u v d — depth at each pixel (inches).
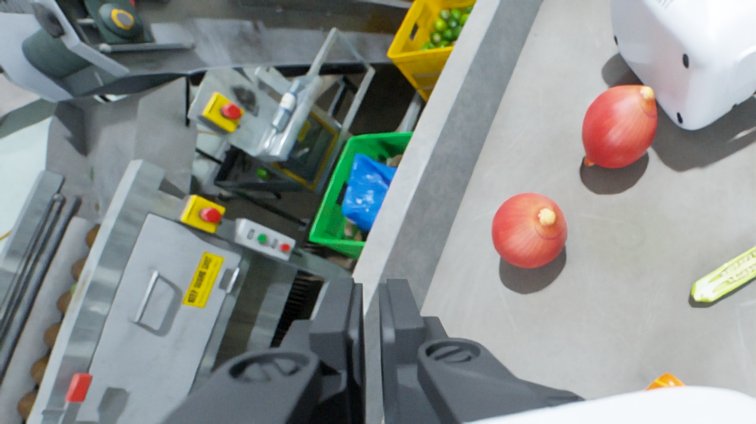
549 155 14.50
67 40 21.18
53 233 36.67
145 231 26.21
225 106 28.52
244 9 32.12
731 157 12.28
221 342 34.96
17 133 44.52
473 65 13.70
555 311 12.56
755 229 11.38
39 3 19.44
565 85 15.34
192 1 28.01
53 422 22.18
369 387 12.35
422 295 14.06
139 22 24.25
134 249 25.71
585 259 12.78
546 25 16.81
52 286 36.94
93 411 24.33
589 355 11.80
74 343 22.99
